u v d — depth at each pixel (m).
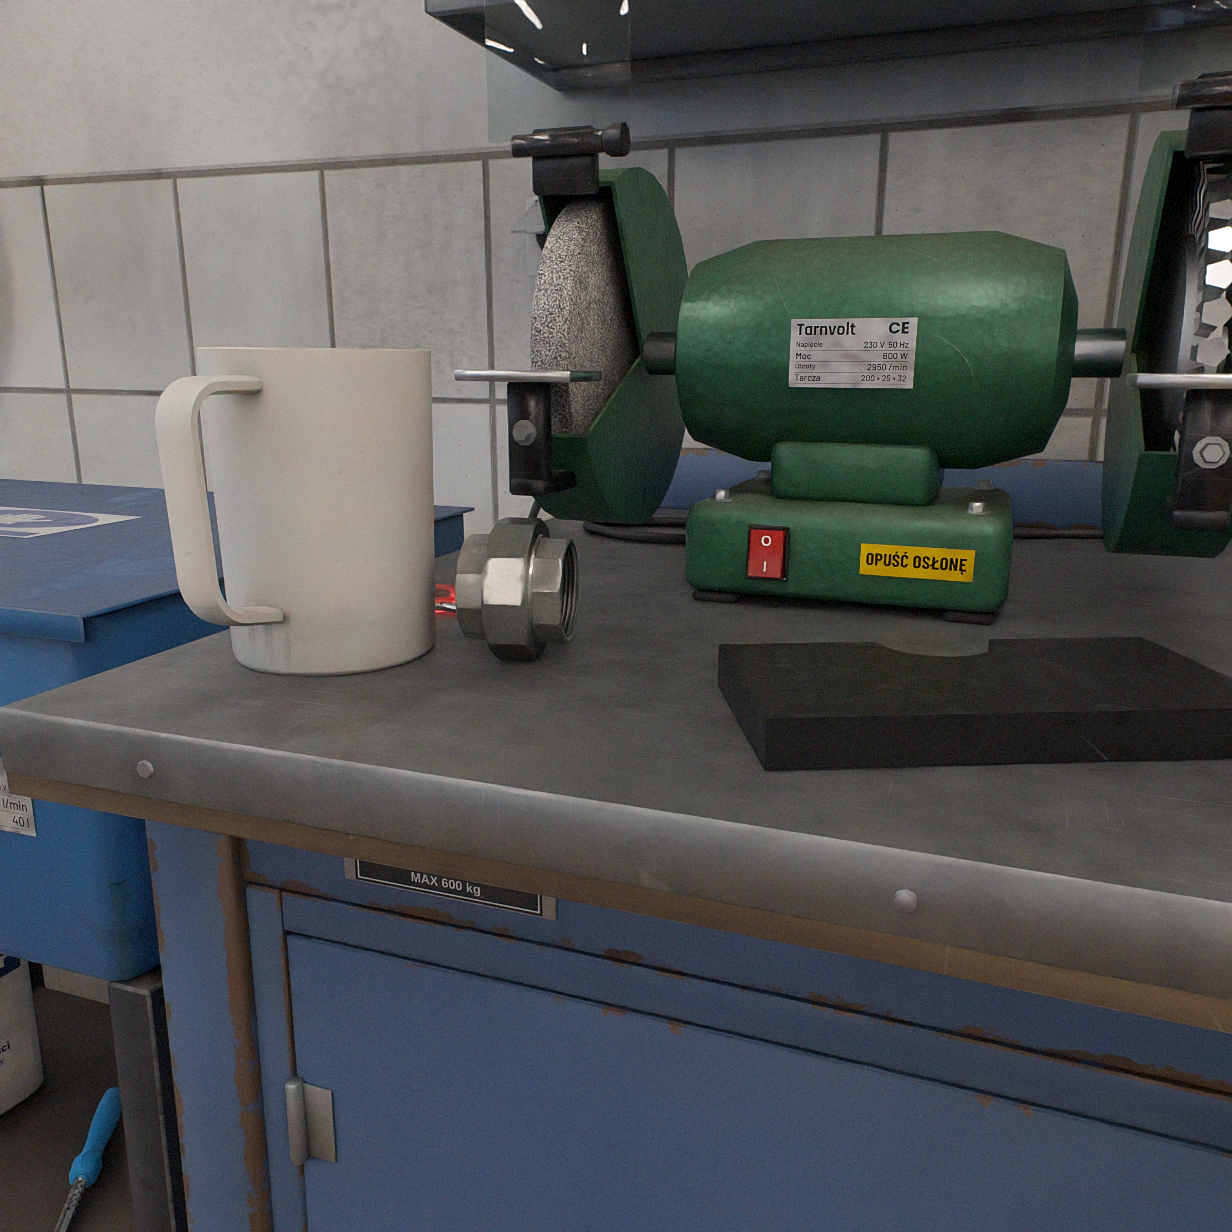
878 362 0.583
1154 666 0.440
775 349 0.602
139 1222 0.703
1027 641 0.478
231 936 0.484
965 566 0.577
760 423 0.629
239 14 1.123
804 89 0.946
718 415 0.638
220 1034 0.501
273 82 1.128
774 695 0.400
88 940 0.654
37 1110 1.158
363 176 1.114
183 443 0.417
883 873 0.321
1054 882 0.304
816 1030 0.394
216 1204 0.529
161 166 1.201
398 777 0.378
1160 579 0.712
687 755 0.394
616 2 0.818
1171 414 0.554
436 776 0.374
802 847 0.329
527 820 0.363
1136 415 0.547
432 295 1.117
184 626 0.667
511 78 1.036
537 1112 0.450
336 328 1.167
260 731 0.418
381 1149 0.488
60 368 1.317
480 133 1.060
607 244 0.659
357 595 0.483
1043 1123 0.371
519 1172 0.461
